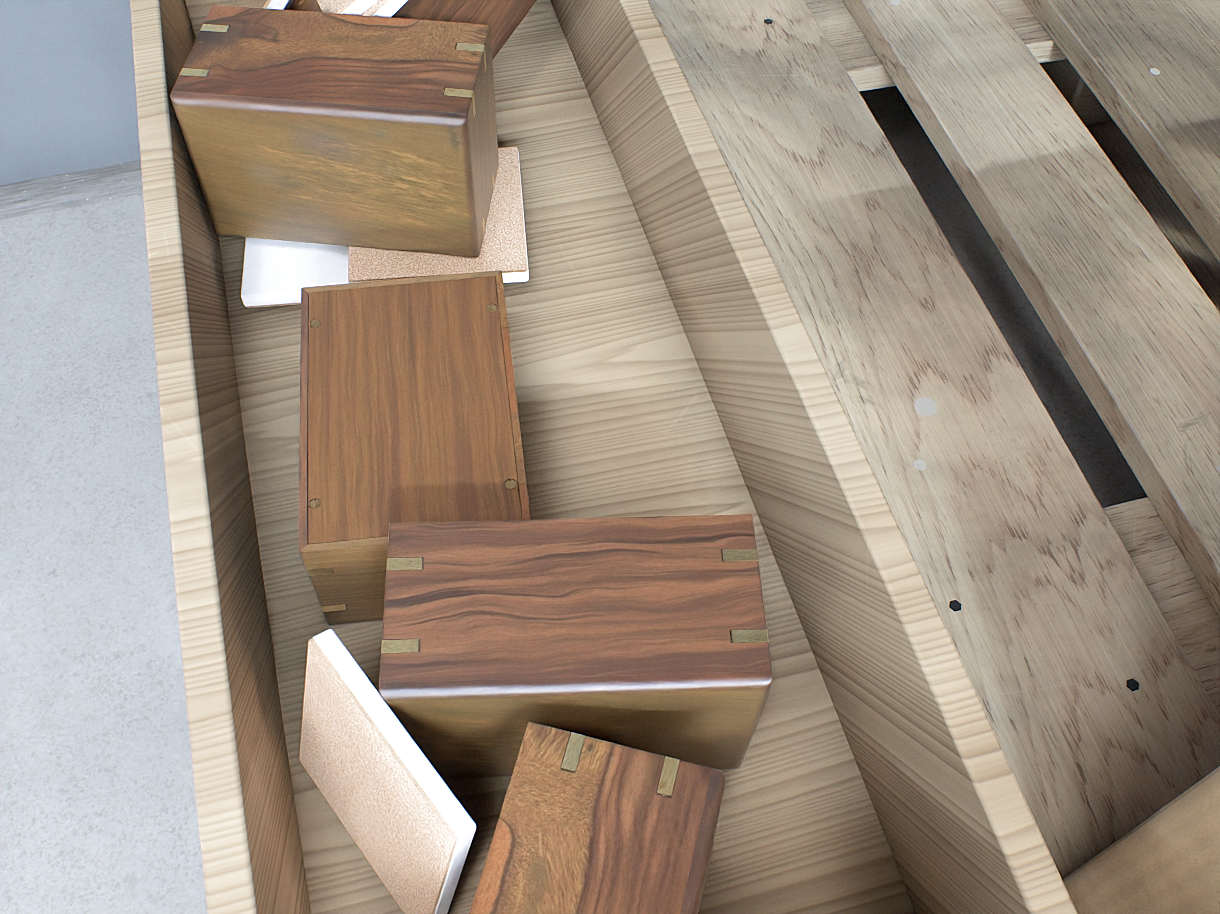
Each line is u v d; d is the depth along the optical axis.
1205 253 0.908
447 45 0.609
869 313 0.703
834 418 0.500
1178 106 0.818
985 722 0.427
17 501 0.782
